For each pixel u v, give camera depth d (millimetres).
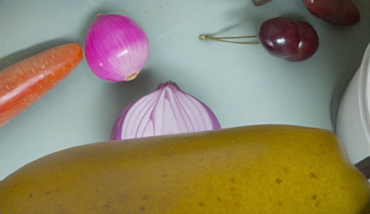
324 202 106
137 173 105
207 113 419
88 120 478
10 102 452
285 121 472
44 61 456
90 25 488
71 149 118
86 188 103
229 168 106
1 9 493
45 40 488
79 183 104
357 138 407
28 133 479
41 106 481
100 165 108
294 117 472
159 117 434
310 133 113
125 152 111
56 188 104
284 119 472
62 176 107
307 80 475
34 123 480
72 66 464
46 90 462
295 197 104
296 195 104
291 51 434
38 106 481
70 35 488
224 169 105
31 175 110
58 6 491
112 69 452
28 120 480
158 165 106
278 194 104
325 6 466
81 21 489
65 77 468
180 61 481
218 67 479
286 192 104
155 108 433
